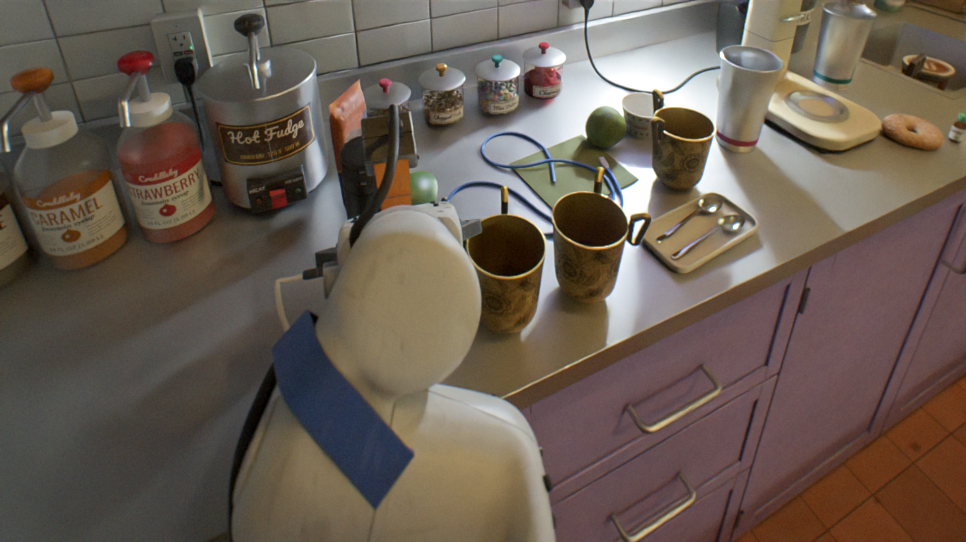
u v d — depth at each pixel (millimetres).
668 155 802
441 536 221
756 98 867
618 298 657
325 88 1003
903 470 1228
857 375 1026
